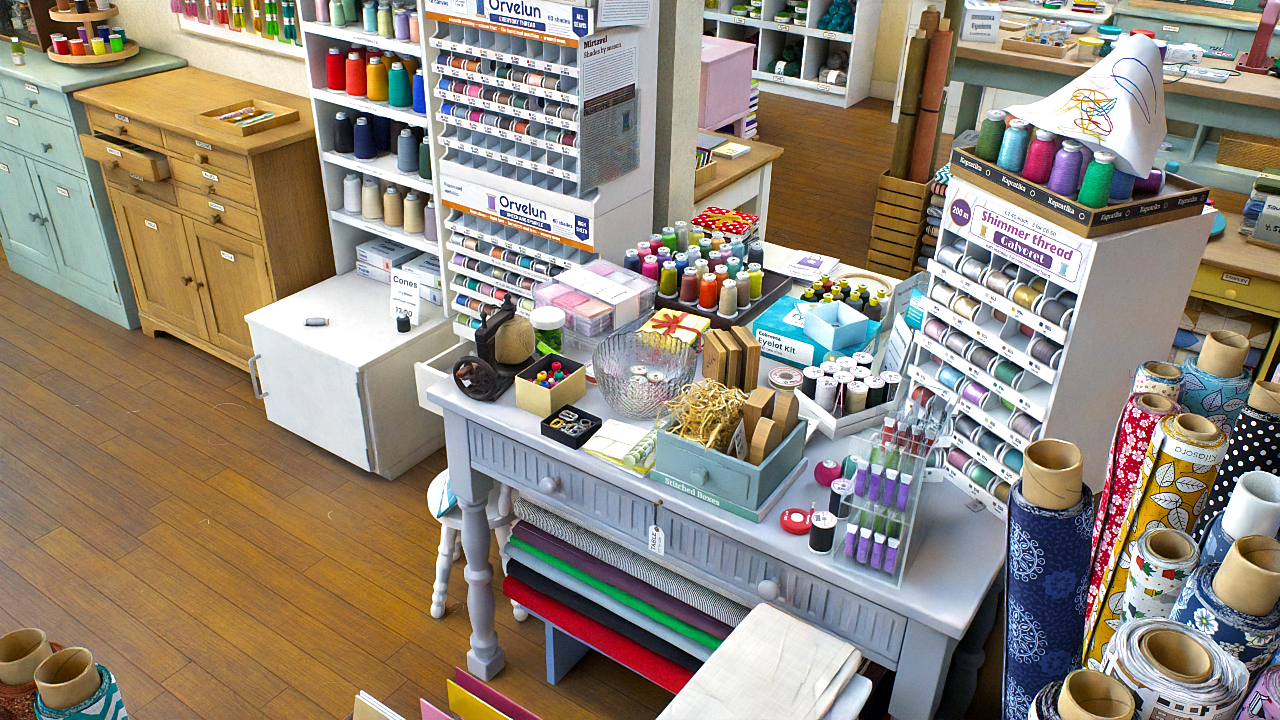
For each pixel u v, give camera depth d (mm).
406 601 2421
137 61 3332
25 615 2351
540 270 2386
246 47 3172
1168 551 836
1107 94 1375
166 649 2272
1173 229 1377
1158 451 940
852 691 1418
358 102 2651
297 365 2742
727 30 6488
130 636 2303
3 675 878
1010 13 5285
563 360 1836
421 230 2789
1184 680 644
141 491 2758
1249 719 732
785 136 5621
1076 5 5149
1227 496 1208
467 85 2288
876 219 3986
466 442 1878
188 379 3262
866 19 5966
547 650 2165
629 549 1924
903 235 3948
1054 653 920
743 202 2920
